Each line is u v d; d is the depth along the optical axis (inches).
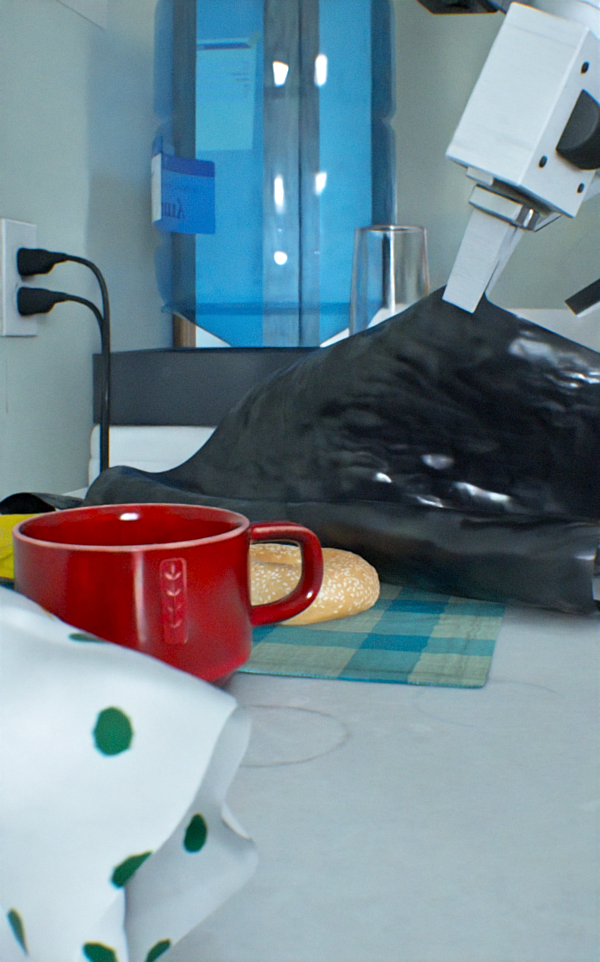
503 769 13.29
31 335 44.05
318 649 18.69
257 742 14.33
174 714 7.48
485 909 9.81
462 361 24.51
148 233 56.30
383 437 25.76
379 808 12.19
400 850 11.10
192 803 9.18
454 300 24.33
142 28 54.18
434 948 9.14
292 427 26.90
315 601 19.93
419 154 100.43
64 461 47.74
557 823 11.67
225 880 8.51
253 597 20.06
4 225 41.42
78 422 49.01
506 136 21.65
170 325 59.88
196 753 7.30
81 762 7.57
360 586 20.52
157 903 8.75
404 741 14.34
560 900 9.93
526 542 20.15
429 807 12.19
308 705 15.85
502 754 13.81
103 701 7.68
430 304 24.74
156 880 8.98
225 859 8.65
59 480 47.31
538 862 10.74
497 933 9.36
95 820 7.20
